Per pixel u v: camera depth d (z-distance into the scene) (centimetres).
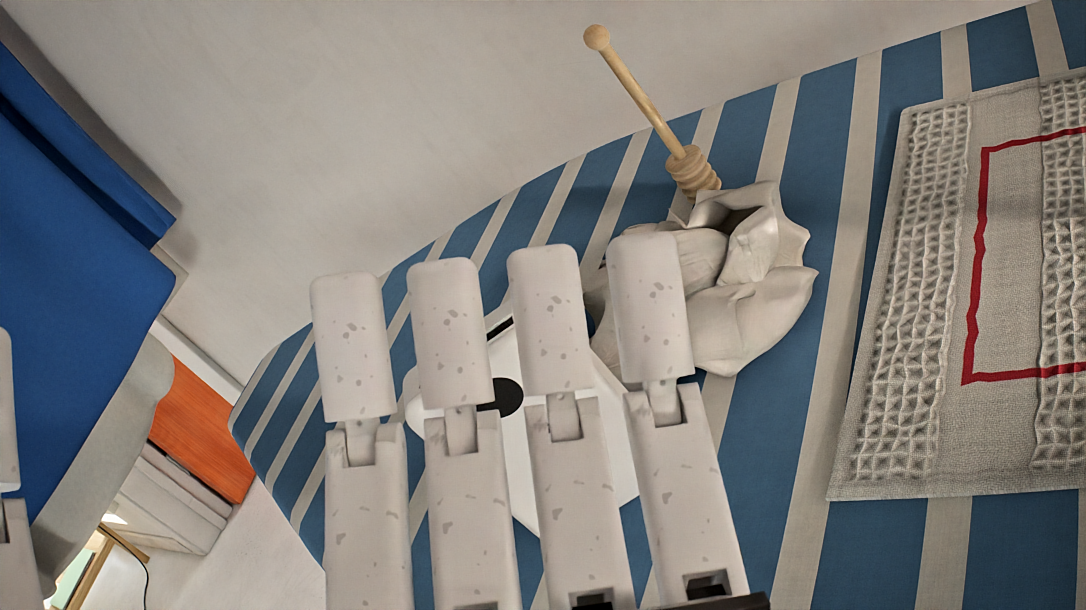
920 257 32.7
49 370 77.3
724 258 37.2
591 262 46.8
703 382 35.6
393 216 83.1
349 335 16.6
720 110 49.9
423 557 38.1
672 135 42.7
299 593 191.7
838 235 36.8
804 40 54.8
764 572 27.7
